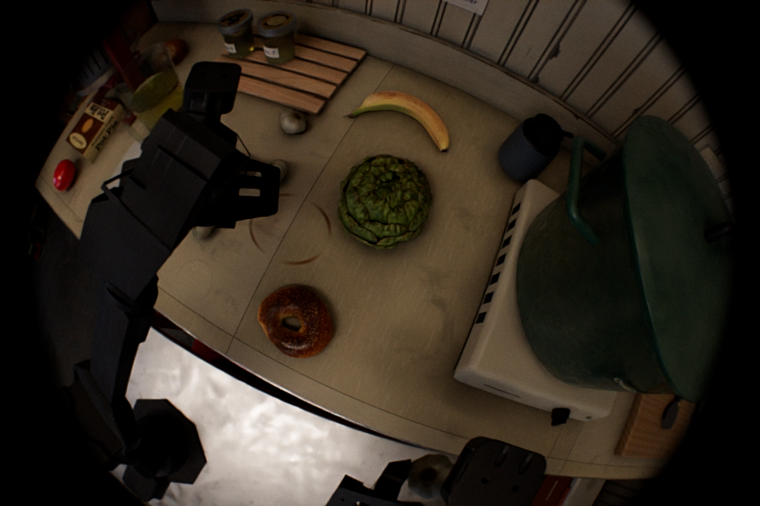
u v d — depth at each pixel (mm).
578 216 228
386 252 494
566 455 430
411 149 546
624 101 415
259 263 469
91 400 188
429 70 581
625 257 203
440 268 496
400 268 489
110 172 476
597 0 274
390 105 538
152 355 543
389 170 426
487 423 439
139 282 151
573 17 333
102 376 181
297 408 559
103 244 137
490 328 406
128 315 158
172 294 439
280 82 538
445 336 470
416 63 577
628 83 376
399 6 471
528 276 371
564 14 337
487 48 487
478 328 427
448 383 452
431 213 518
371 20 508
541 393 389
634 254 185
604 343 241
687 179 193
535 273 354
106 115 460
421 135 556
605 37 329
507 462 136
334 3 506
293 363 437
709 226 180
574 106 502
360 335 458
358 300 471
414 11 471
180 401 527
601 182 253
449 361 461
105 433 187
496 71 510
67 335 1104
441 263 498
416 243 502
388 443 558
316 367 439
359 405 431
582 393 391
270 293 459
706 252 172
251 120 532
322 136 535
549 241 334
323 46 574
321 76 549
